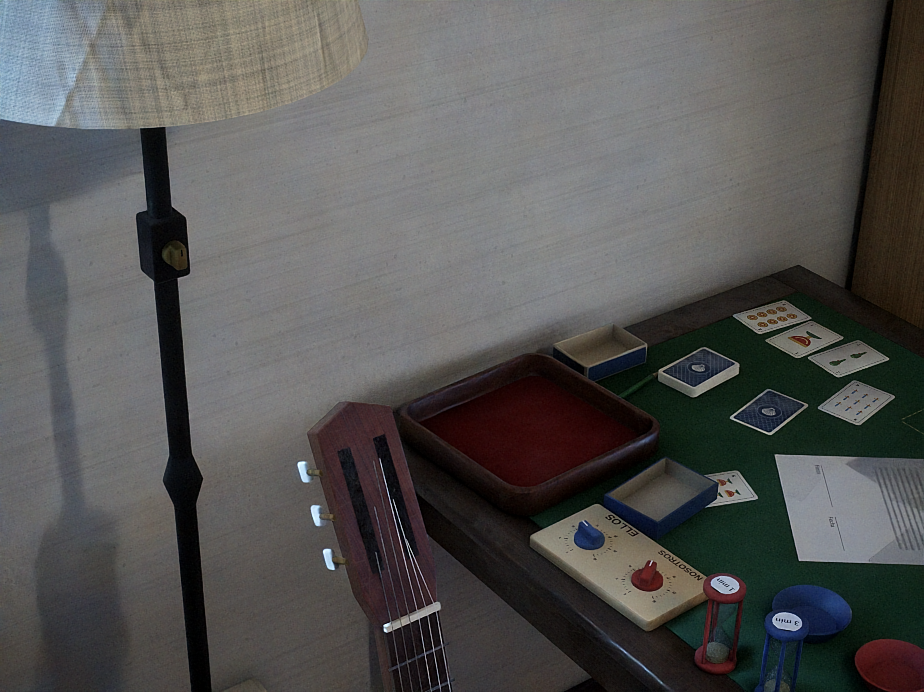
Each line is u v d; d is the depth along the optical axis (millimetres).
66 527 1856
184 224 1466
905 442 2001
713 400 2080
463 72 1920
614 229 2187
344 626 2200
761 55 2214
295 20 1269
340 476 1314
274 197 1835
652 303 2297
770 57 2227
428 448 1942
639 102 2114
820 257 2484
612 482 1919
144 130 1419
